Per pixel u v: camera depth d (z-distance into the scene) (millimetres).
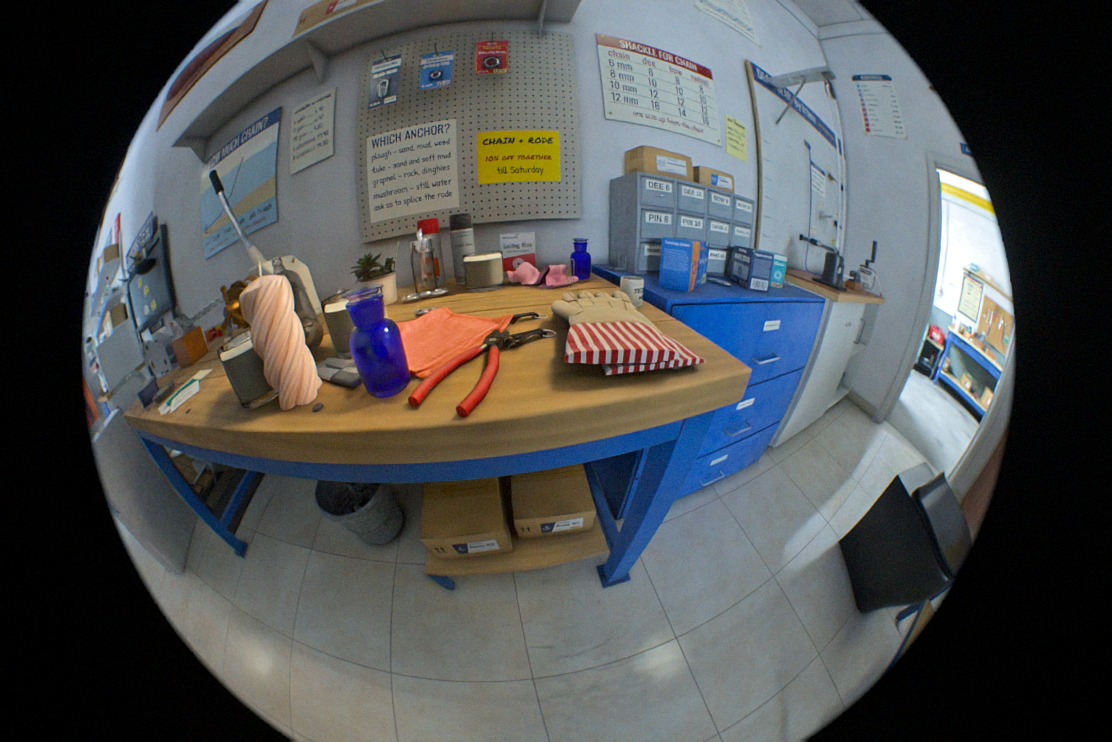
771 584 471
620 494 835
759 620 369
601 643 458
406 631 444
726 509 831
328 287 739
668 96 639
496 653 430
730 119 694
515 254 724
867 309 978
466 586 643
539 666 395
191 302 480
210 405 184
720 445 801
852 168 764
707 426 325
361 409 223
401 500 944
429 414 222
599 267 833
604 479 1002
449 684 302
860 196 807
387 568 647
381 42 355
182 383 223
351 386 250
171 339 264
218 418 167
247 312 156
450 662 377
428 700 227
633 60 553
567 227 840
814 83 497
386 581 598
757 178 840
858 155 644
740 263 649
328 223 644
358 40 299
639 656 395
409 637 426
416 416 219
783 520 689
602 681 334
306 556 565
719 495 902
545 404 234
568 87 587
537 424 229
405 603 540
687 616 485
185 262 384
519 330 392
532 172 714
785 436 960
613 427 251
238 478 735
